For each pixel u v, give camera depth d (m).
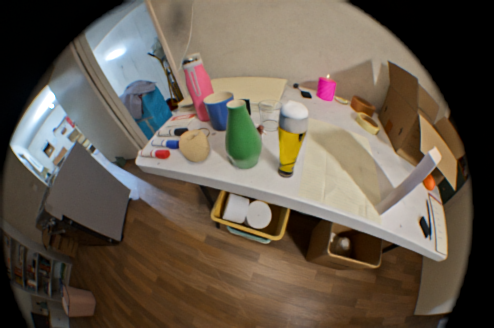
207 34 0.323
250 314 0.803
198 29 0.292
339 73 0.325
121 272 1.040
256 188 0.293
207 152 0.328
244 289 0.876
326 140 0.320
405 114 0.161
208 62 0.490
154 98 1.276
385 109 0.274
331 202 0.255
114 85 1.788
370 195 0.243
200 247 1.033
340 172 0.277
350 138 0.314
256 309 0.811
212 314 0.833
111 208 1.036
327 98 0.397
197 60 0.237
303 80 0.449
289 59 0.376
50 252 0.847
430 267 0.395
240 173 0.313
